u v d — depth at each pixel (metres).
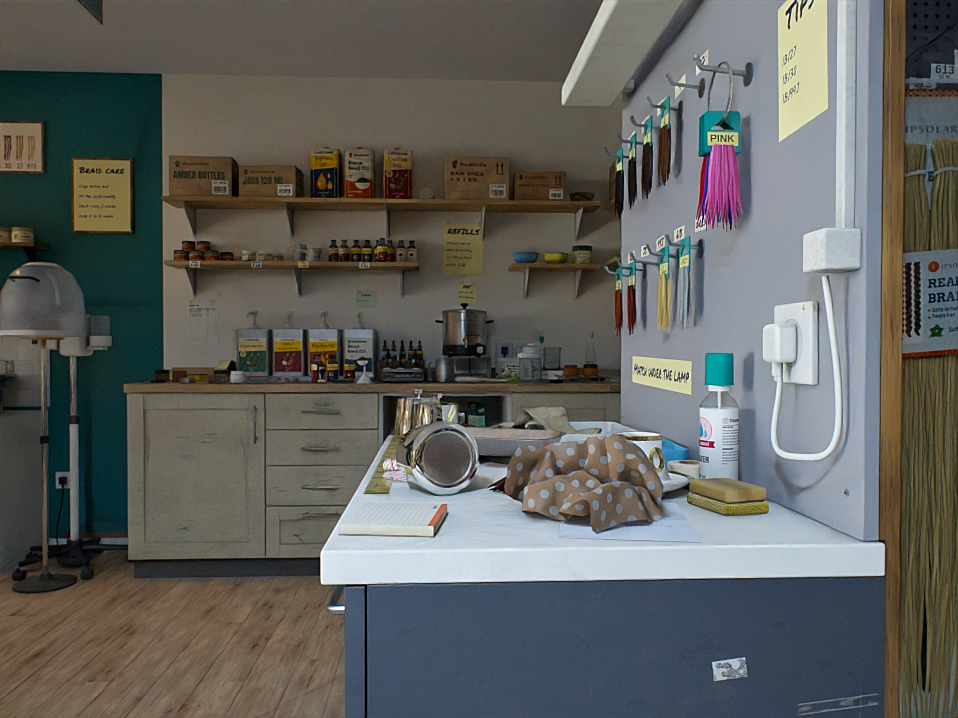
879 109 0.672
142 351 3.909
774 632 0.671
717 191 0.907
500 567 0.656
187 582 3.349
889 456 0.678
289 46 3.543
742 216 0.944
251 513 3.362
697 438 1.106
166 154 3.899
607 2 1.113
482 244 3.995
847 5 0.685
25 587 3.225
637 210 1.437
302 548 3.378
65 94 3.866
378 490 0.921
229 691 2.274
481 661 0.656
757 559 0.669
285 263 3.755
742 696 0.670
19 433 3.617
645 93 1.382
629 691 0.664
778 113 0.844
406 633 0.652
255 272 3.935
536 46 3.539
